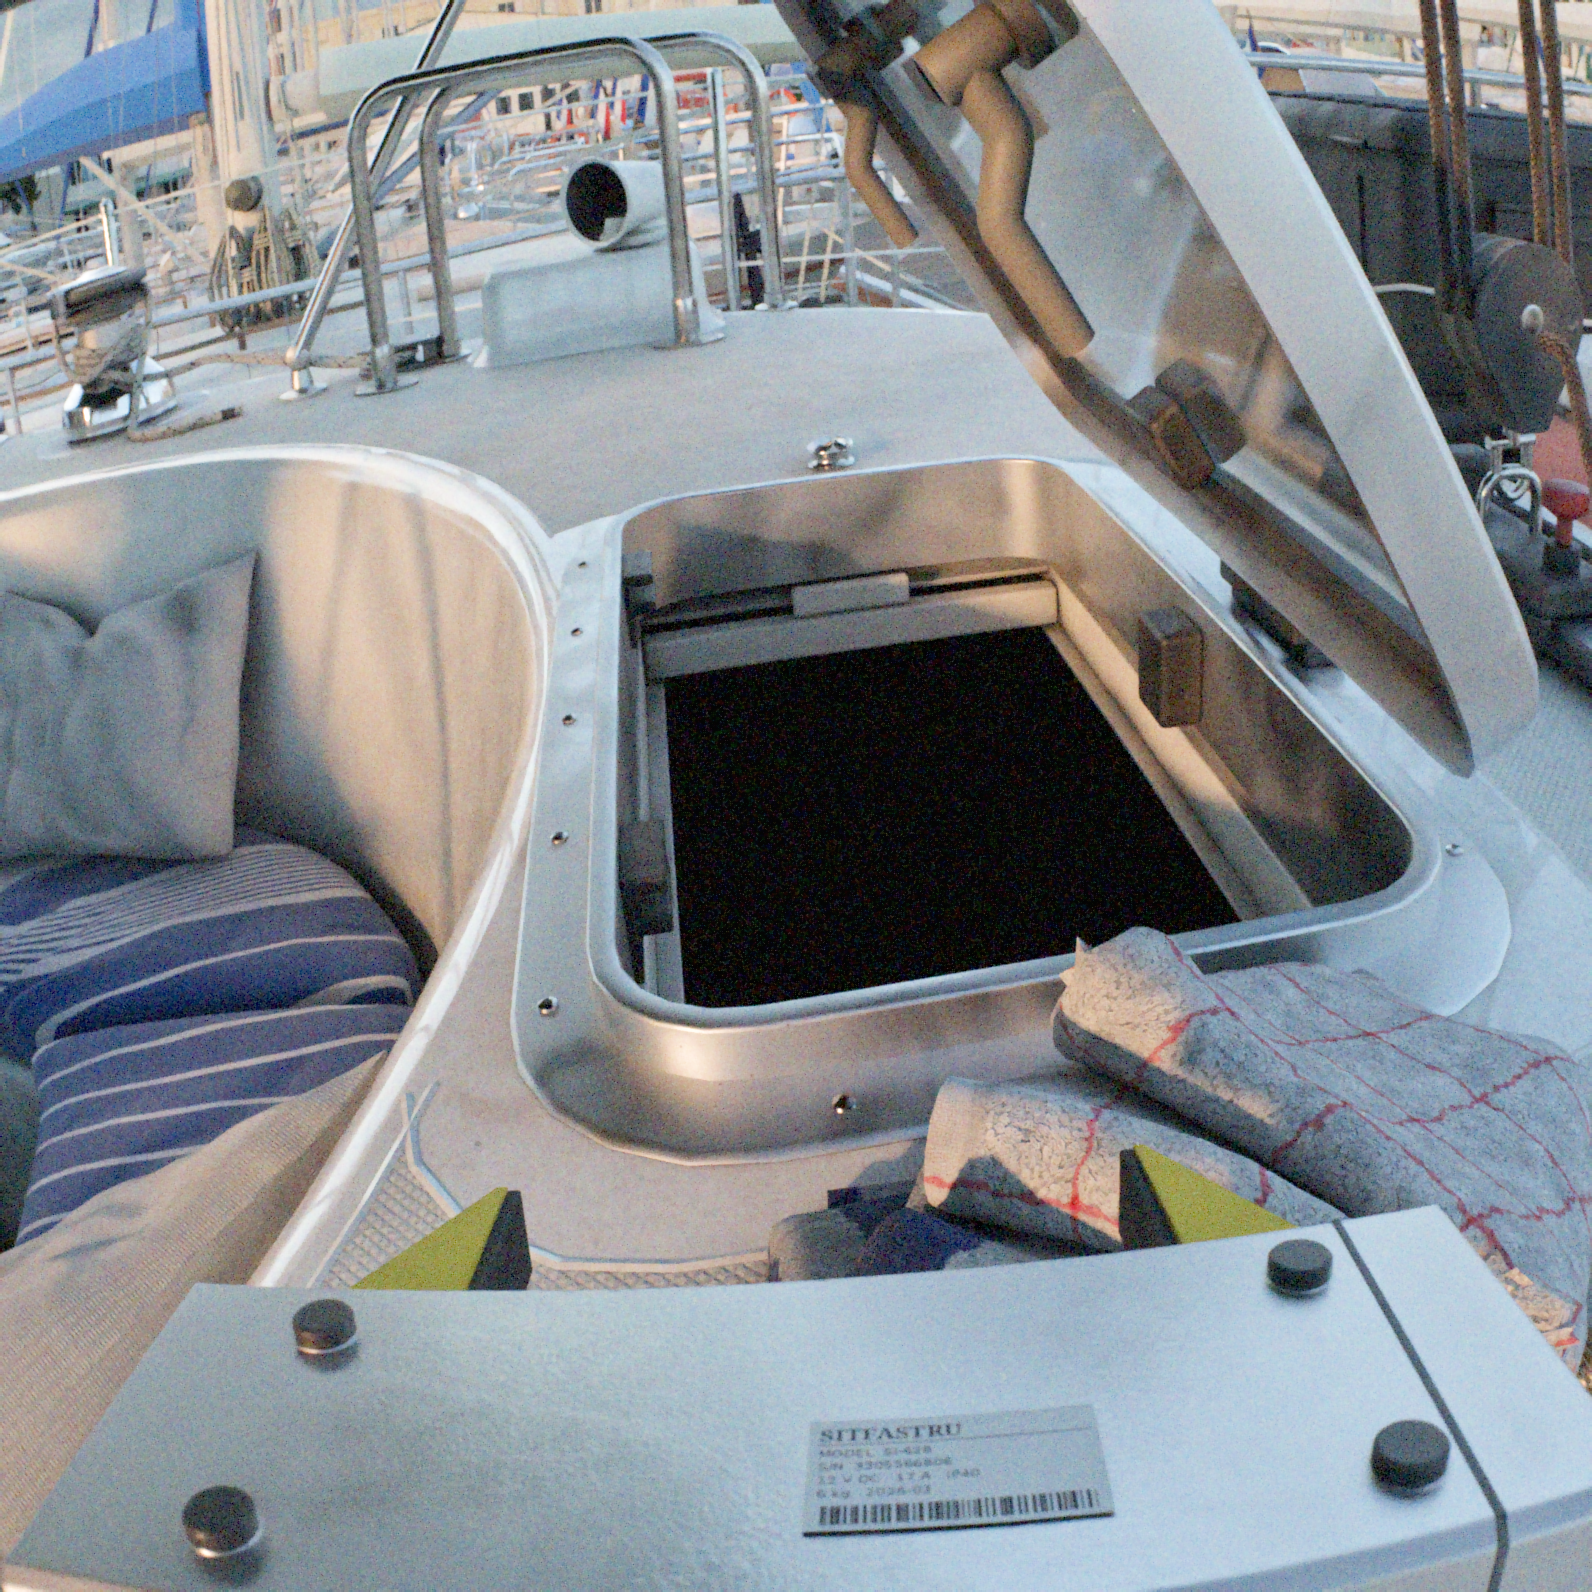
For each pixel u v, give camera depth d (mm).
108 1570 80
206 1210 466
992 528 957
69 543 1433
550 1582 83
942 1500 90
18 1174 1261
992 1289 117
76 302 1574
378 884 1341
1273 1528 83
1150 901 2781
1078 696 2694
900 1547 86
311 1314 113
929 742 2709
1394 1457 85
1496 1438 87
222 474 1372
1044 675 2675
